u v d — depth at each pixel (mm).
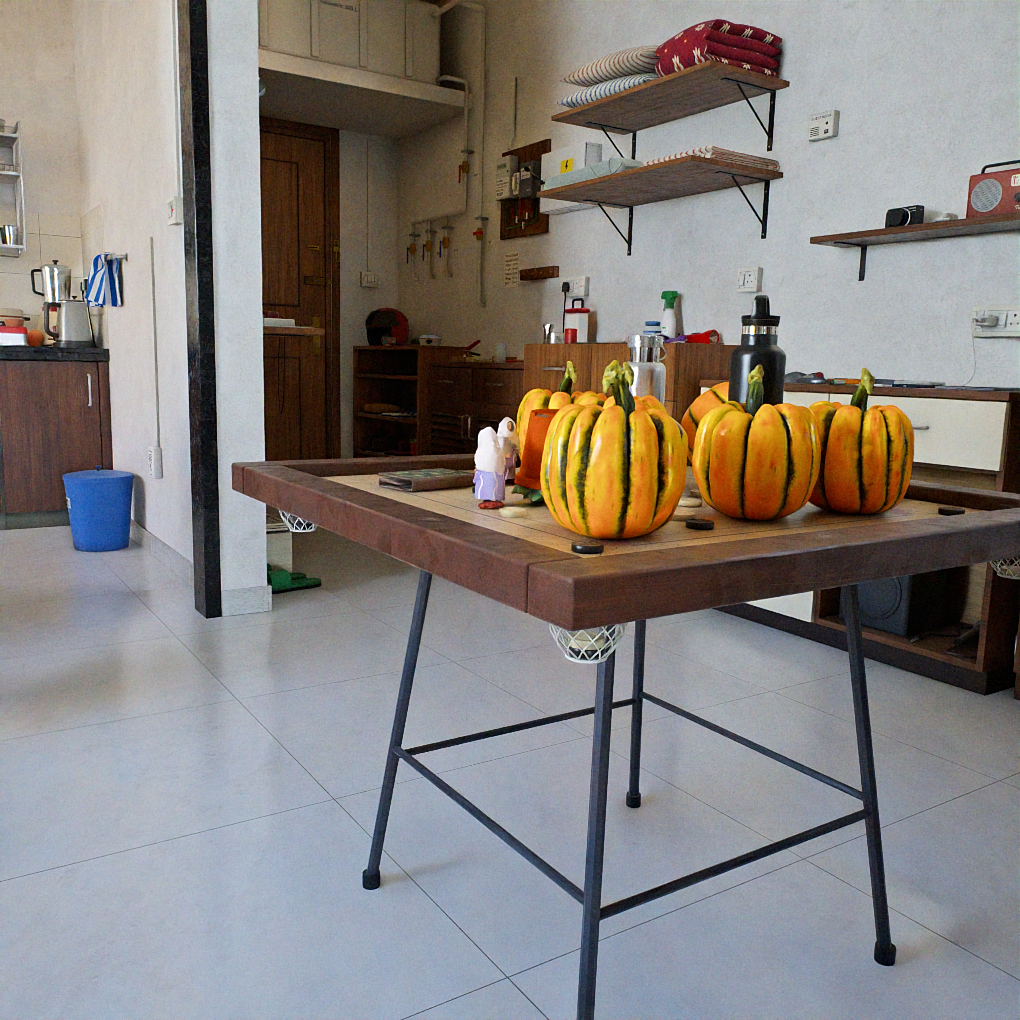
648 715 2212
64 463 4362
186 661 2518
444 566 864
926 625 2659
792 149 3211
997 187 2503
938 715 2259
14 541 4047
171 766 1874
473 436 4318
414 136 5471
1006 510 1108
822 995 1235
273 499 1255
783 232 3267
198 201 2734
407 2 4720
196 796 1749
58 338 4339
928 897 1473
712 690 2394
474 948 1316
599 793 1013
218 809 1701
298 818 1675
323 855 1552
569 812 1723
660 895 1068
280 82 4527
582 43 4122
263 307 5347
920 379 2866
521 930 1360
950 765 1972
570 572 719
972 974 1286
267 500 1276
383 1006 1193
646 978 1261
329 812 1700
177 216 3123
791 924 1392
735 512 1104
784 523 1103
